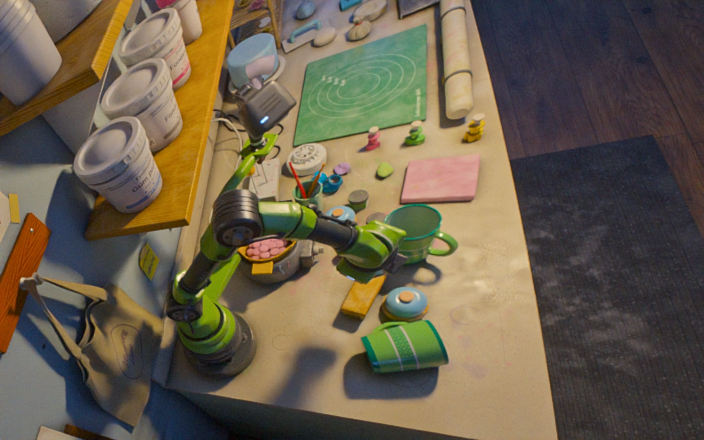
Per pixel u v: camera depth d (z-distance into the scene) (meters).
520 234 0.590
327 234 0.441
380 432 0.700
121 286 0.798
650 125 1.053
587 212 1.072
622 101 1.123
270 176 0.952
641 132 1.061
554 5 1.388
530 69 1.352
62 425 0.658
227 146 1.174
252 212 0.437
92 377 0.631
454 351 0.586
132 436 0.851
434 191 0.698
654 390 0.846
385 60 0.911
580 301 1.003
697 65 1.033
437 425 0.560
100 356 0.662
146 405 0.899
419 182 0.724
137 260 0.850
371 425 0.673
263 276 0.838
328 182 0.853
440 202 0.696
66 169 0.653
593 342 0.952
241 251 0.872
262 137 0.673
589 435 0.888
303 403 0.709
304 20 1.200
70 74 0.384
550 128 1.230
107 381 0.718
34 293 0.545
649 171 1.012
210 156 1.180
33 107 0.430
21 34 0.373
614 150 1.086
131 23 0.787
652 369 0.862
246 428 1.228
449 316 0.611
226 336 0.747
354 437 0.821
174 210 0.561
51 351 0.632
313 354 0.737
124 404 0.774
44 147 0.609
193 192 0.561
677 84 1.047
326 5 1.161
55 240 0.634
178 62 0.665
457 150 0.714
